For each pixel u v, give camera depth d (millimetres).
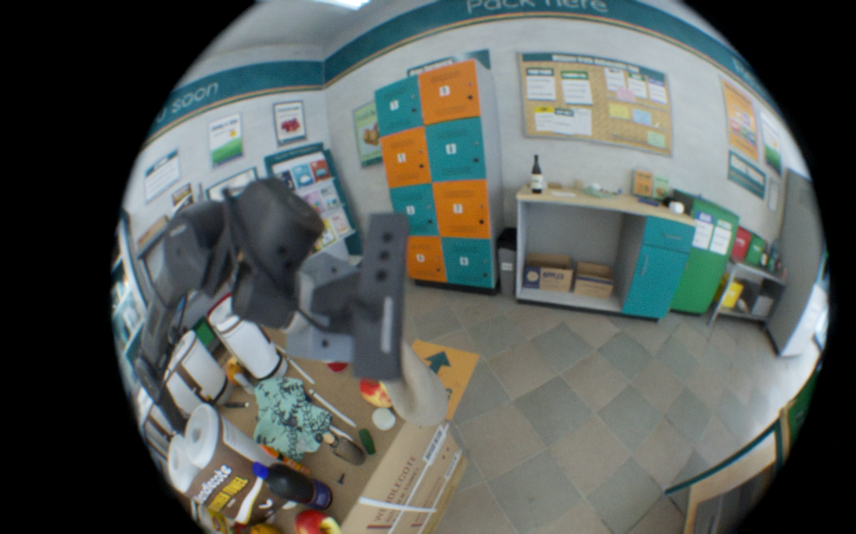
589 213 1595
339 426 351
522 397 1132
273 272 119
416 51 1159
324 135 1843
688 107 685
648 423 815
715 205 846
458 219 1558
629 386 1042
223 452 101
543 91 1157
